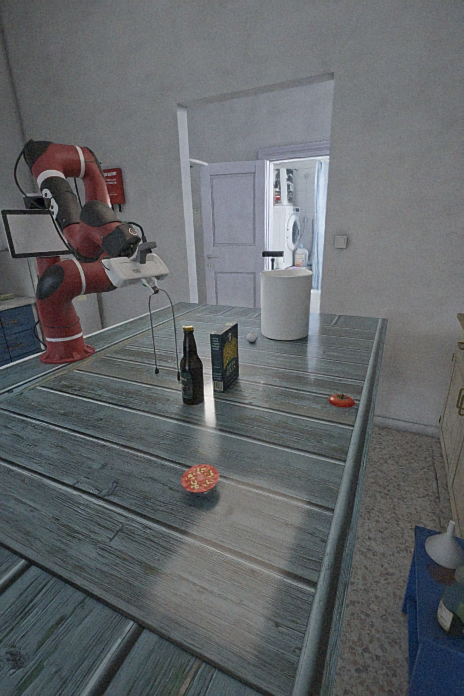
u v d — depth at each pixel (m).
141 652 0.421
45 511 0.631
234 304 4.007
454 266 1.943
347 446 0.789
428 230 1.941
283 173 4.738
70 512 0.627
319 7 1.828
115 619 0.457
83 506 0.640
